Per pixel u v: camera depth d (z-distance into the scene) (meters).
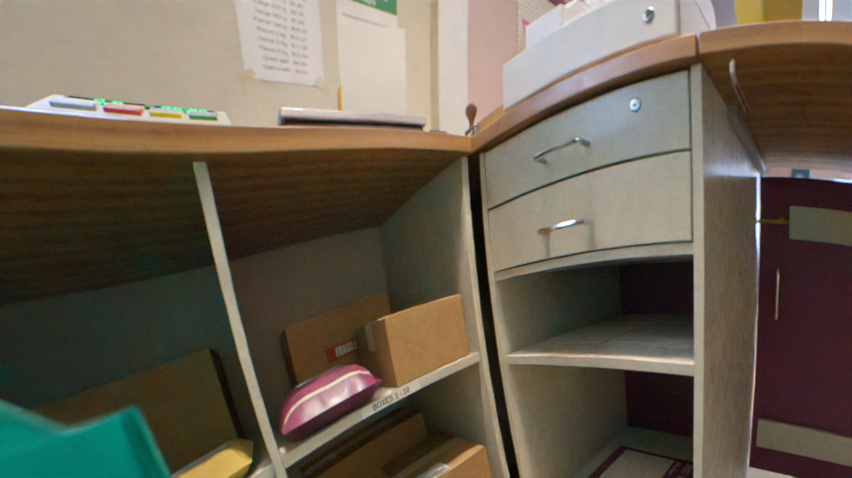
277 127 0.188
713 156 0.445
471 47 0.770
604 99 0.415
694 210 0.443
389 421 0.809
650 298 1.119
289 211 0.340
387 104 0.393
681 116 0.390
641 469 1.042
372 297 0.612
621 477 1.010
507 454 1.381
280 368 0.521
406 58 0.582
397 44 0.351
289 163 0.233
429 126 0.759
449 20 0.612
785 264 0.890
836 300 0.864
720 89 0.423
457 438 0.821
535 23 0.413
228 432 0.323
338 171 0.332
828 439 1.016
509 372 0.751
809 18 2.072
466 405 0.797
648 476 1.008
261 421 0.274
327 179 0.332
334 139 0.268
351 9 0.375
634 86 0.391
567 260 0.563
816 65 0.308
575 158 0.476
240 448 0.274
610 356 0.621
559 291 0.864
